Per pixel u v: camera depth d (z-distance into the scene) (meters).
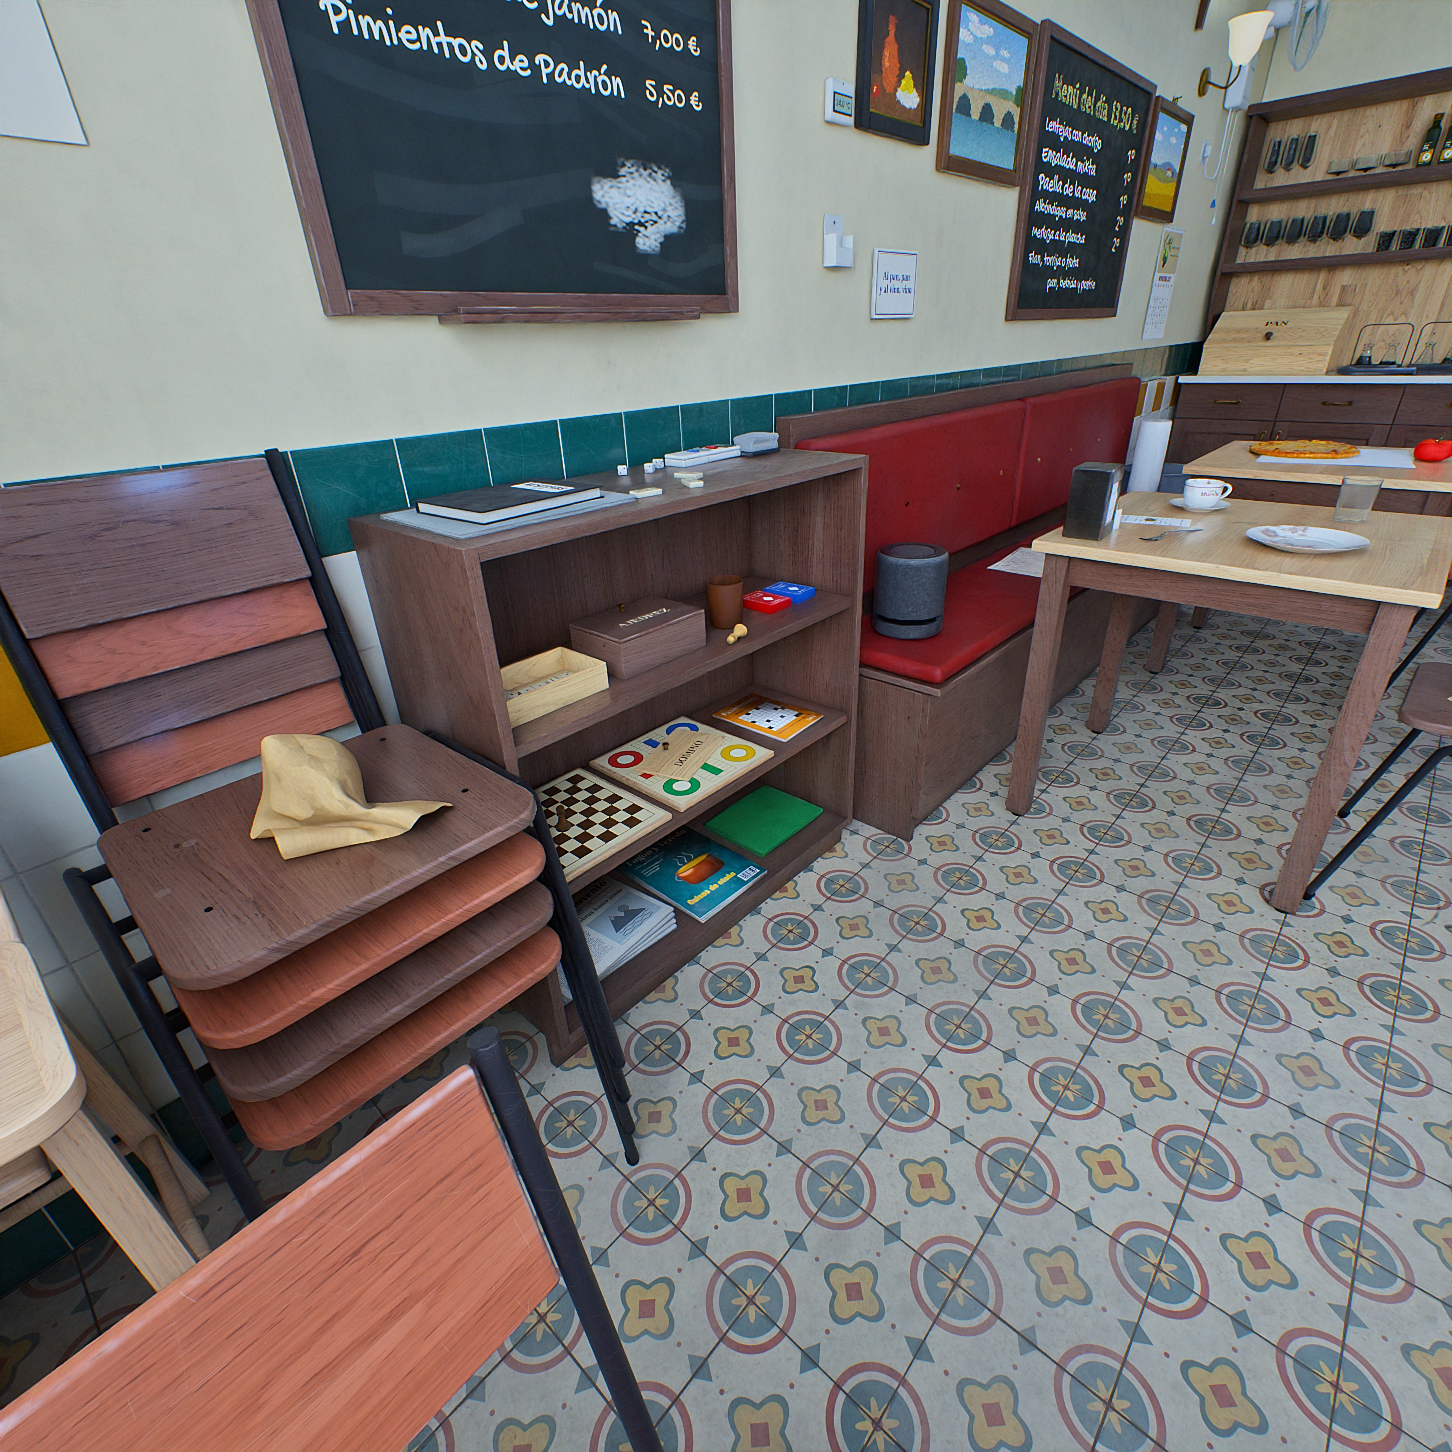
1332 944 1.586
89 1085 0.955
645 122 1.280
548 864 1.006
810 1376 0.961
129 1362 0.309
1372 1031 1.393
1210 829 1.953
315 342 1.029
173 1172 1.014
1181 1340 0.983
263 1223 0.344
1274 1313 1.007
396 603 1.107
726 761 1.560
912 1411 0.927
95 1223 1.140
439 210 1.081
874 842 1.950
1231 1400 0.928
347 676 1.122
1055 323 2.717
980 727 2.035
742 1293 1.045
